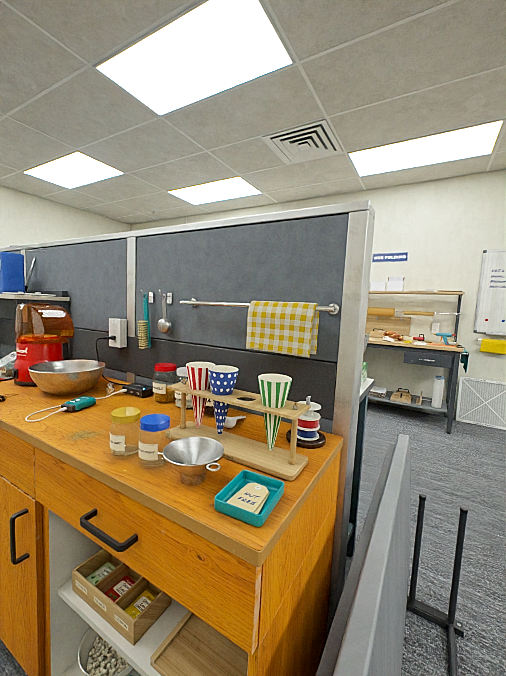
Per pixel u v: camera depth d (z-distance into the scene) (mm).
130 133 2814
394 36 1710
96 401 1040
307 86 2118
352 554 1447
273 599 506
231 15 1620
